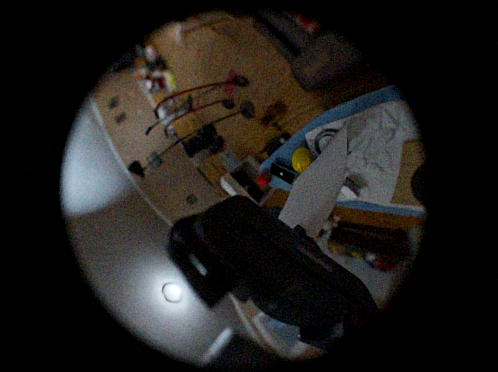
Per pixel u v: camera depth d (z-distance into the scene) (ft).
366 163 0.473
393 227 1.385
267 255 0.170
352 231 3.143
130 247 2.416
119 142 4.491
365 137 0.378
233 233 0.178
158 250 4.034
